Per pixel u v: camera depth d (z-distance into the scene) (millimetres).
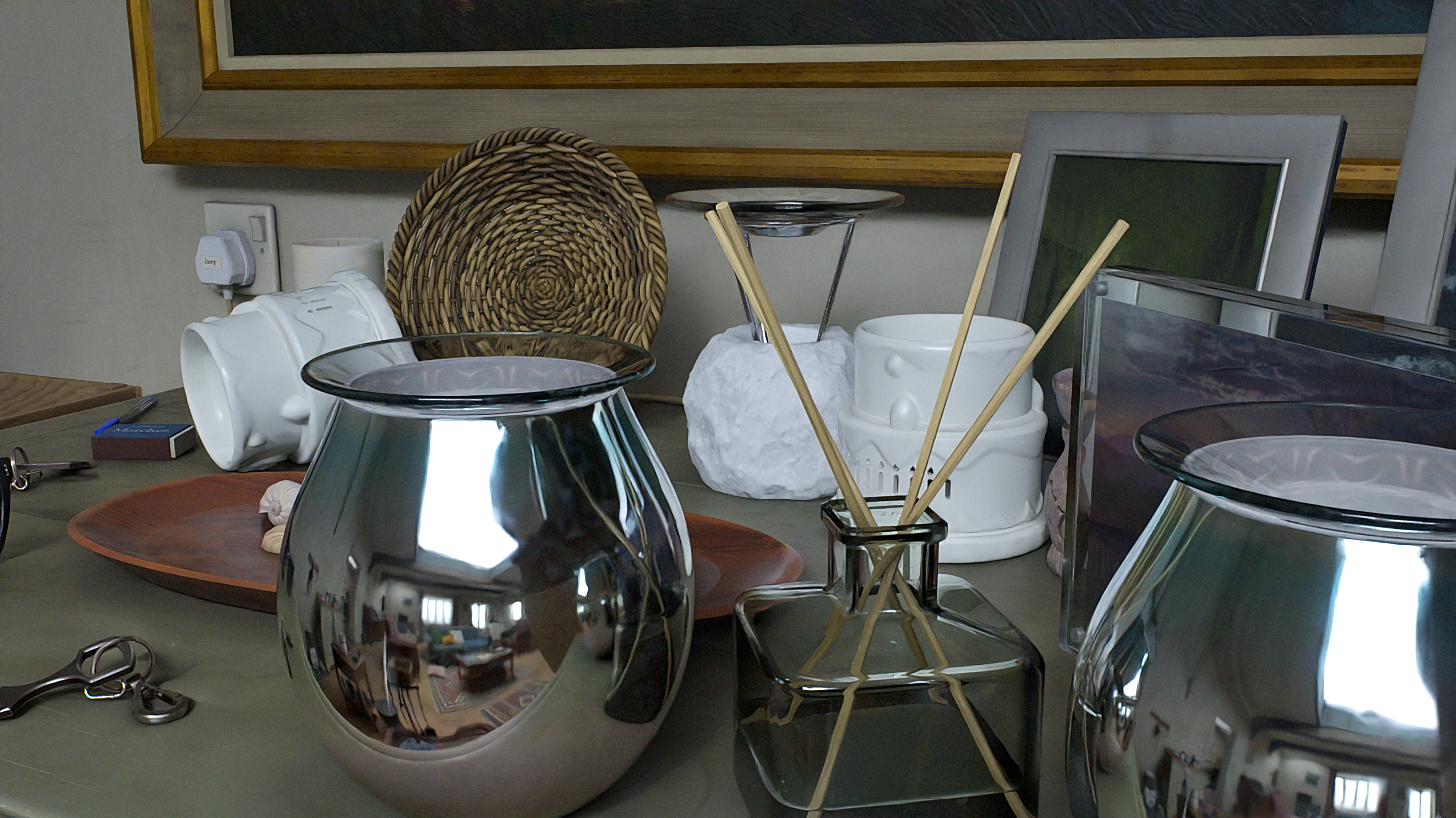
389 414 411
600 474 420
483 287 994
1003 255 838
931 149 960
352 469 414
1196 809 305
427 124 1160
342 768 436
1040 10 933
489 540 400
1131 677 324
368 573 402
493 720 404
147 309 1410
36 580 686
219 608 647
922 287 1031
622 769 447
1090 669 343
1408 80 830
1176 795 309
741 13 1031
